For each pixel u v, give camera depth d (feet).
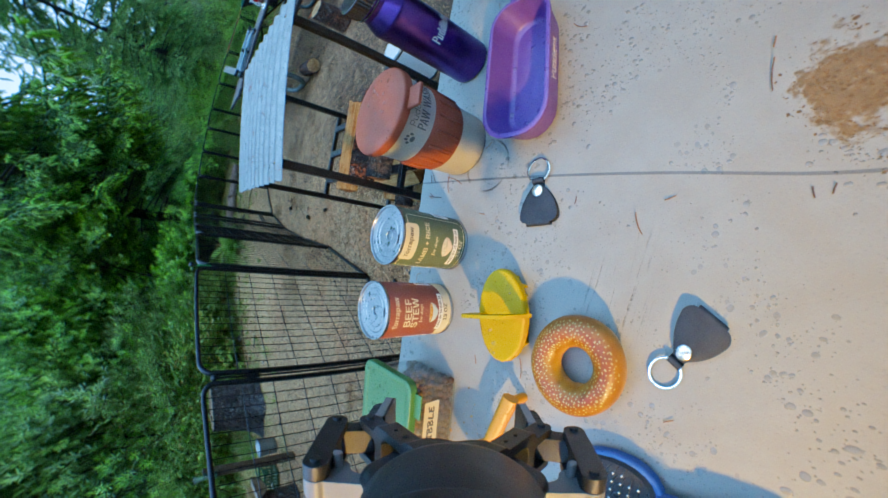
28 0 20.816
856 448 0.572
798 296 0.662
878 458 0.557
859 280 0.588
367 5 1.147
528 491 0.302
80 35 21.075
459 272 1.556
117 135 18.770
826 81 0.646
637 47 1.022
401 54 5.338
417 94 1.122
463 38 1.439
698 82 0.874
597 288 1.080
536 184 1.269
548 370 1.069
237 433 14.935
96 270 16.994
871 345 0.570
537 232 1.274
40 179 15.119
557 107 1.254
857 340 0.582
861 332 0.579
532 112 1.325
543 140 1.291
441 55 1.438
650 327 0.939
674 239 0.915
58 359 14.689
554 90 1.201
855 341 0.584
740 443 0.707
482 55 1.538
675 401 0.852
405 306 1.373
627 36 1.050
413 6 1.230
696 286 0.856
